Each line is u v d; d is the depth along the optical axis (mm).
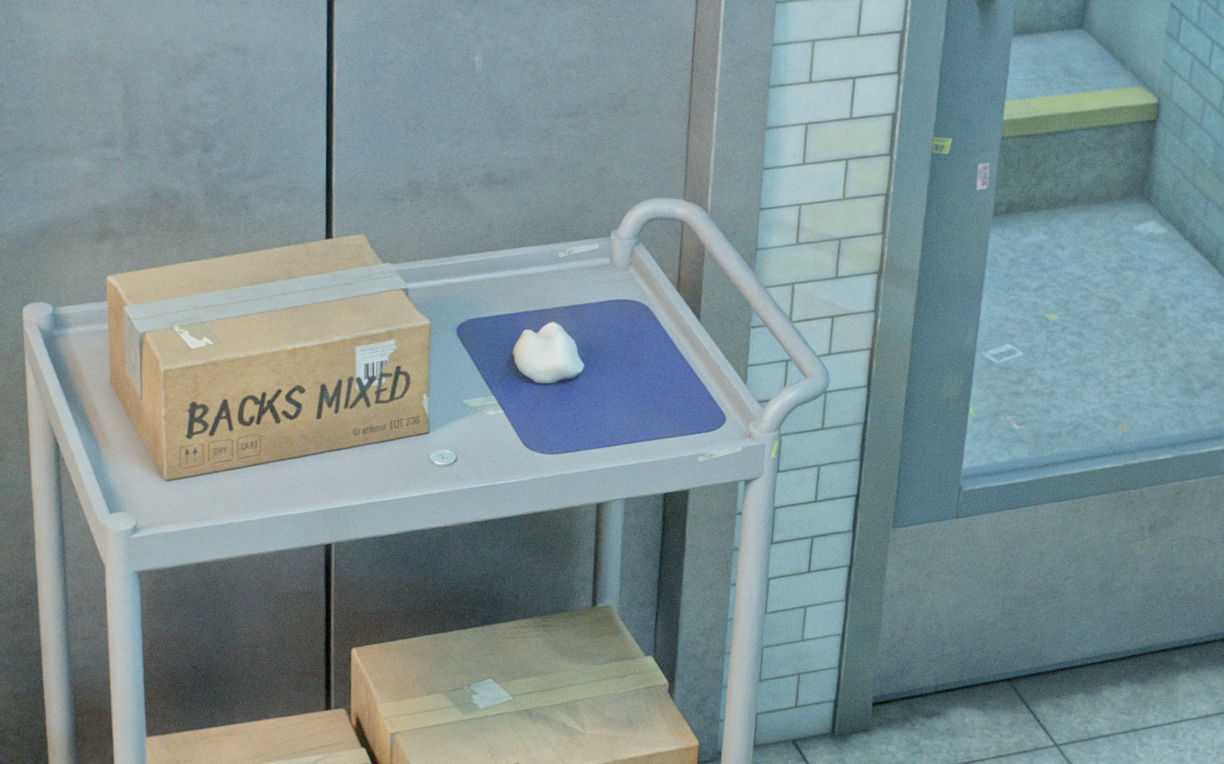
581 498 2996
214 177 3285
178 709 3606
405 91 3307
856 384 3616
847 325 3571
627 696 3367
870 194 3492
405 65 3292
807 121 3419
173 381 2924
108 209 3263
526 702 3350
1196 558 3963
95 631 3517
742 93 3360
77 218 3257
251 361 2946
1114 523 3888
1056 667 3979
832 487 3679
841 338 3577
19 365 3320
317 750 3347
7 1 3113
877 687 3895
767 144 3417
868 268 3541
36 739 3563
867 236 3519
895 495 3755
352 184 3342
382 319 3003
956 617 3880
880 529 3720
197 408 2947
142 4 3162
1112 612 3961
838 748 3843
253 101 3256
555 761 3268
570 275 3336
